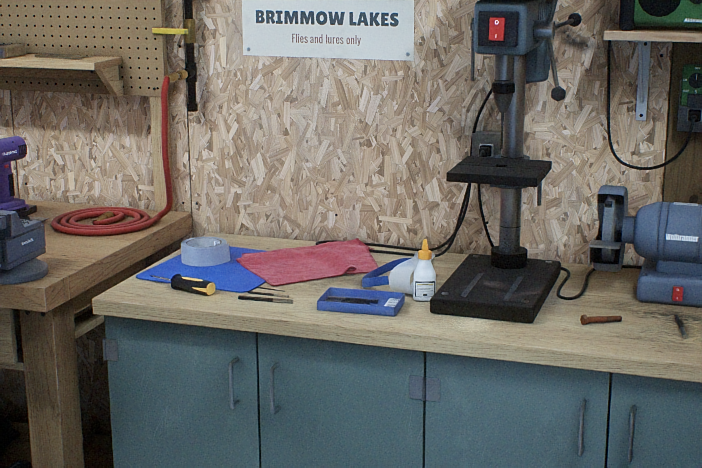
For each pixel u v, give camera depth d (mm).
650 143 2674
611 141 2702
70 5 3019
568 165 2748
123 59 3009
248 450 2530
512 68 2405
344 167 2933
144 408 2591
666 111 2645
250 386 2488
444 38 2768
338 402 2429
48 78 3095
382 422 2407
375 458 2434
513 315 2362
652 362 2164
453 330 2323
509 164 2482
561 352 2217
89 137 3151
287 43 2898
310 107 2922
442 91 2802
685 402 2189
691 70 2521
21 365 2648
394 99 2846
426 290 2492
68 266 2598
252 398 2494
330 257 2772
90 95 3117
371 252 2881
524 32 2326
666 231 2446
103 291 2838
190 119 3039
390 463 2425
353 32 2835
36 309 2465
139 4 2955
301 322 2381
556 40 2685
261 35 2915
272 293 2563
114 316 2555
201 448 2569
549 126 2740
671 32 2394
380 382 2385
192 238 2830
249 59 2943
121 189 3159
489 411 2323
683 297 2452
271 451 2512
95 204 3198
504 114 2553
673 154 2664
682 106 2585
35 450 2697
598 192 2504
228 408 2520
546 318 2391
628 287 2593
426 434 2381
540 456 2312
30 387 2655
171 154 3080
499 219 2836
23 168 3244
